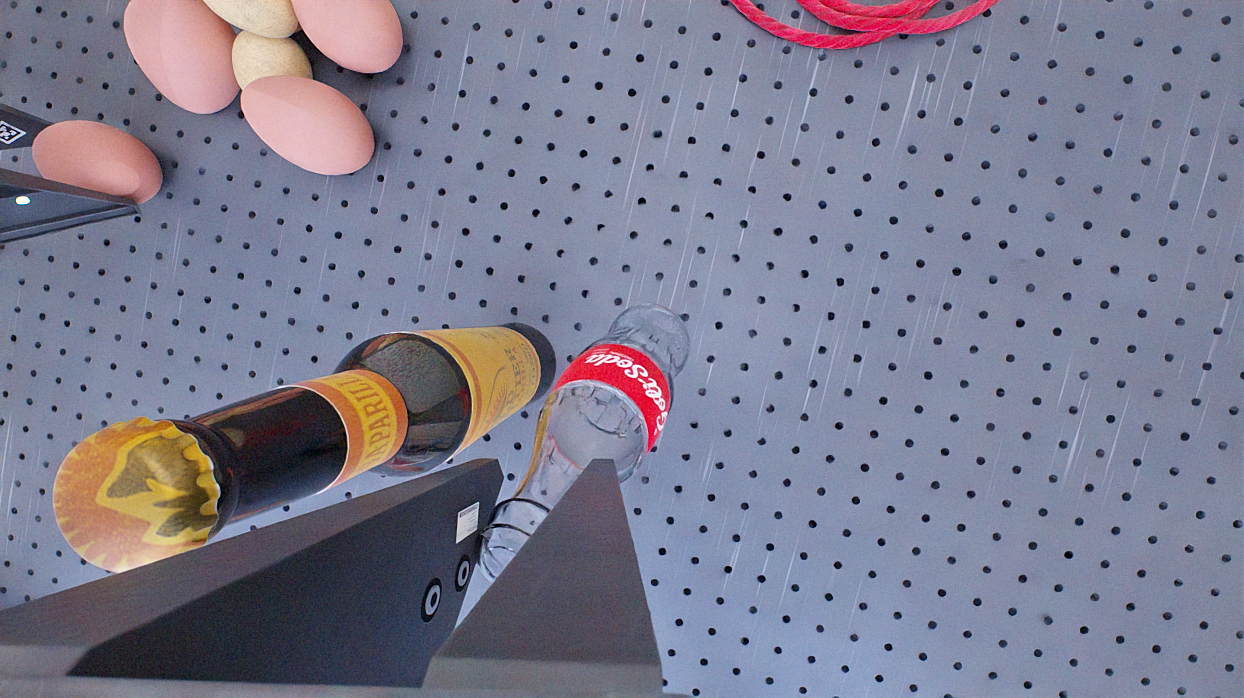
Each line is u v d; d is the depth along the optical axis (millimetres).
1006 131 279
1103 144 274
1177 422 277
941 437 289
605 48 298
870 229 288
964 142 281
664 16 293
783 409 297
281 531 63
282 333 325
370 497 83
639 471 307
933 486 296
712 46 292
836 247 290
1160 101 270
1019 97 277
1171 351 276
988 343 285
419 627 84
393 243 315
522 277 317
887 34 276
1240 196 269
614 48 297
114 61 328
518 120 304
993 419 286
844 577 298
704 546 305
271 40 278
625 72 297
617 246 302
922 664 296
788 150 290
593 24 297
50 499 348
